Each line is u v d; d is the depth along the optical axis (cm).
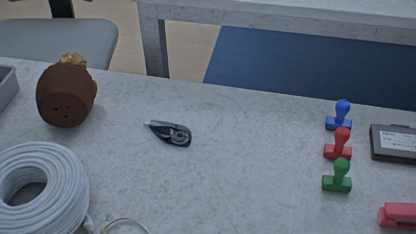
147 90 83.1
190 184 67.3
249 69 164.7
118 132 75.6
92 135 75.2
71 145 73.7
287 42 176.3
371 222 61.6
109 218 60.6
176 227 62.1
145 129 75.9
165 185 67.3
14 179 64.6
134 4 245.8
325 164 69.3
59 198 59.6
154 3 82.2
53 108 71.8
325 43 175.1
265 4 77.2
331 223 61.7
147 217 63.4
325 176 65.6
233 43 176.8
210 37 220.7
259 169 69.0
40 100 70.6
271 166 69.3
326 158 70.1
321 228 61.2
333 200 64.5
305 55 169.9
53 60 134.3
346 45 173.8
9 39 143.4
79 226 62.6
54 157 64.6
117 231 61.9
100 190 67.0
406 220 59.8
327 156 69.6
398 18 73.4
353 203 64.0
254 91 82.0
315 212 63.1
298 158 70.3
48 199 59.4
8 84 80.1
